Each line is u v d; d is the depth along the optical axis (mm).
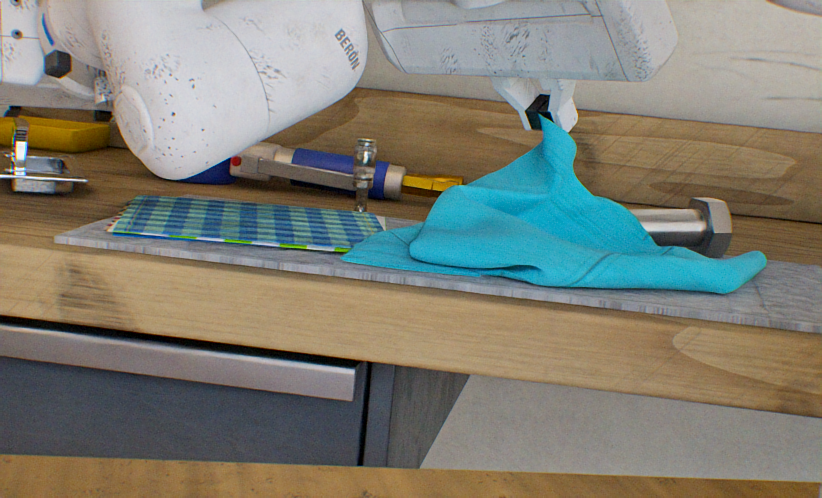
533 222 920
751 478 1360
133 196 1052
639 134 1311
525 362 761
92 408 835
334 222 945
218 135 732
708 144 1302
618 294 798
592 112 1315
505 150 1331
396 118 1344
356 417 811
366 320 772
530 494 657
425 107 1338
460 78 1355
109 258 792
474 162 1337
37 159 1123
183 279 785
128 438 834
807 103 1308
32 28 852
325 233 892
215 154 740
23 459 640
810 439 1346
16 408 843
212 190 1131
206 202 985
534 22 837
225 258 805
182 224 874
